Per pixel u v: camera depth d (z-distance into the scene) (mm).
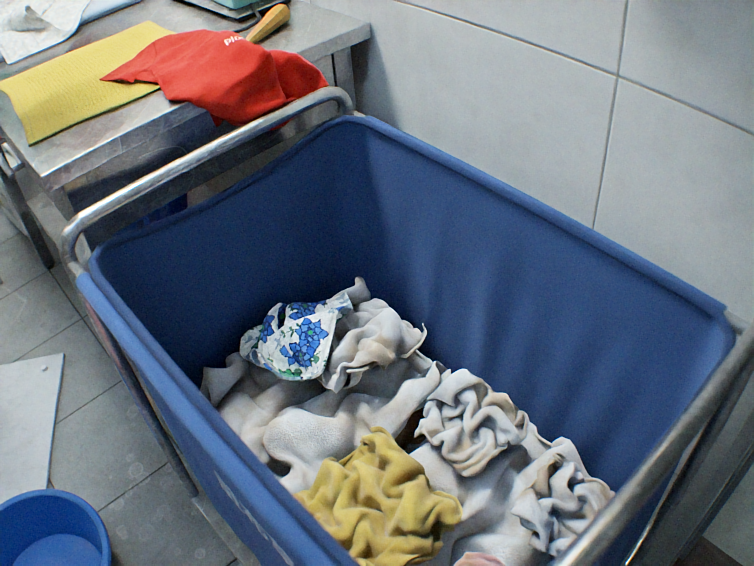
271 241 1021
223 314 1023
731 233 705
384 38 1002
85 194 843
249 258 1004
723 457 875
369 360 950
